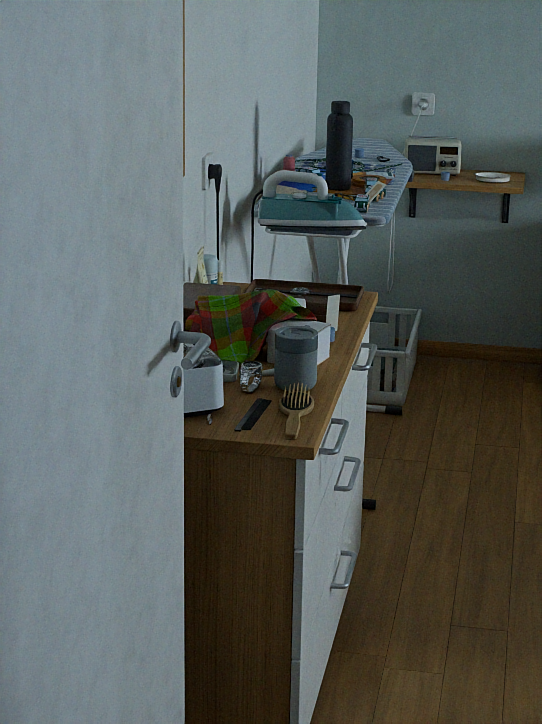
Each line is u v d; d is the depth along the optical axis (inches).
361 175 169.13
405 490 171.81
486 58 203.25
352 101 208.64
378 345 216.35
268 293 120.99
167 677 99.02
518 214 209.50
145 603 91.94
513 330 215.20
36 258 68.10
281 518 104.39
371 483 173.57
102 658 83.92
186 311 122.17
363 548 157.26
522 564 154.28
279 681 108.80
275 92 176.29
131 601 88.78
